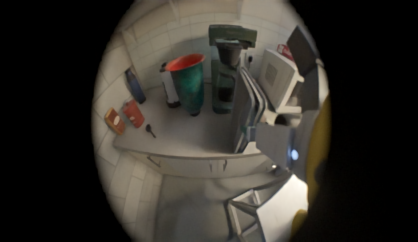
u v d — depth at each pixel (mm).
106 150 322
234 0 342
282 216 192
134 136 418
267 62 483
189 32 486
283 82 358
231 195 932
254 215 251
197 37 515
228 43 257
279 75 383
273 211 214
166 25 427
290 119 72
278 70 385
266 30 434
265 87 554
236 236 641
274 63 410
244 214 778
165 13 373
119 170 416
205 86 669
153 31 433
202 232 695
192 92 335
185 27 460
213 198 928
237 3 351
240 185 991
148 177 776
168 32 464
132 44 444
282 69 349
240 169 686
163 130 436
